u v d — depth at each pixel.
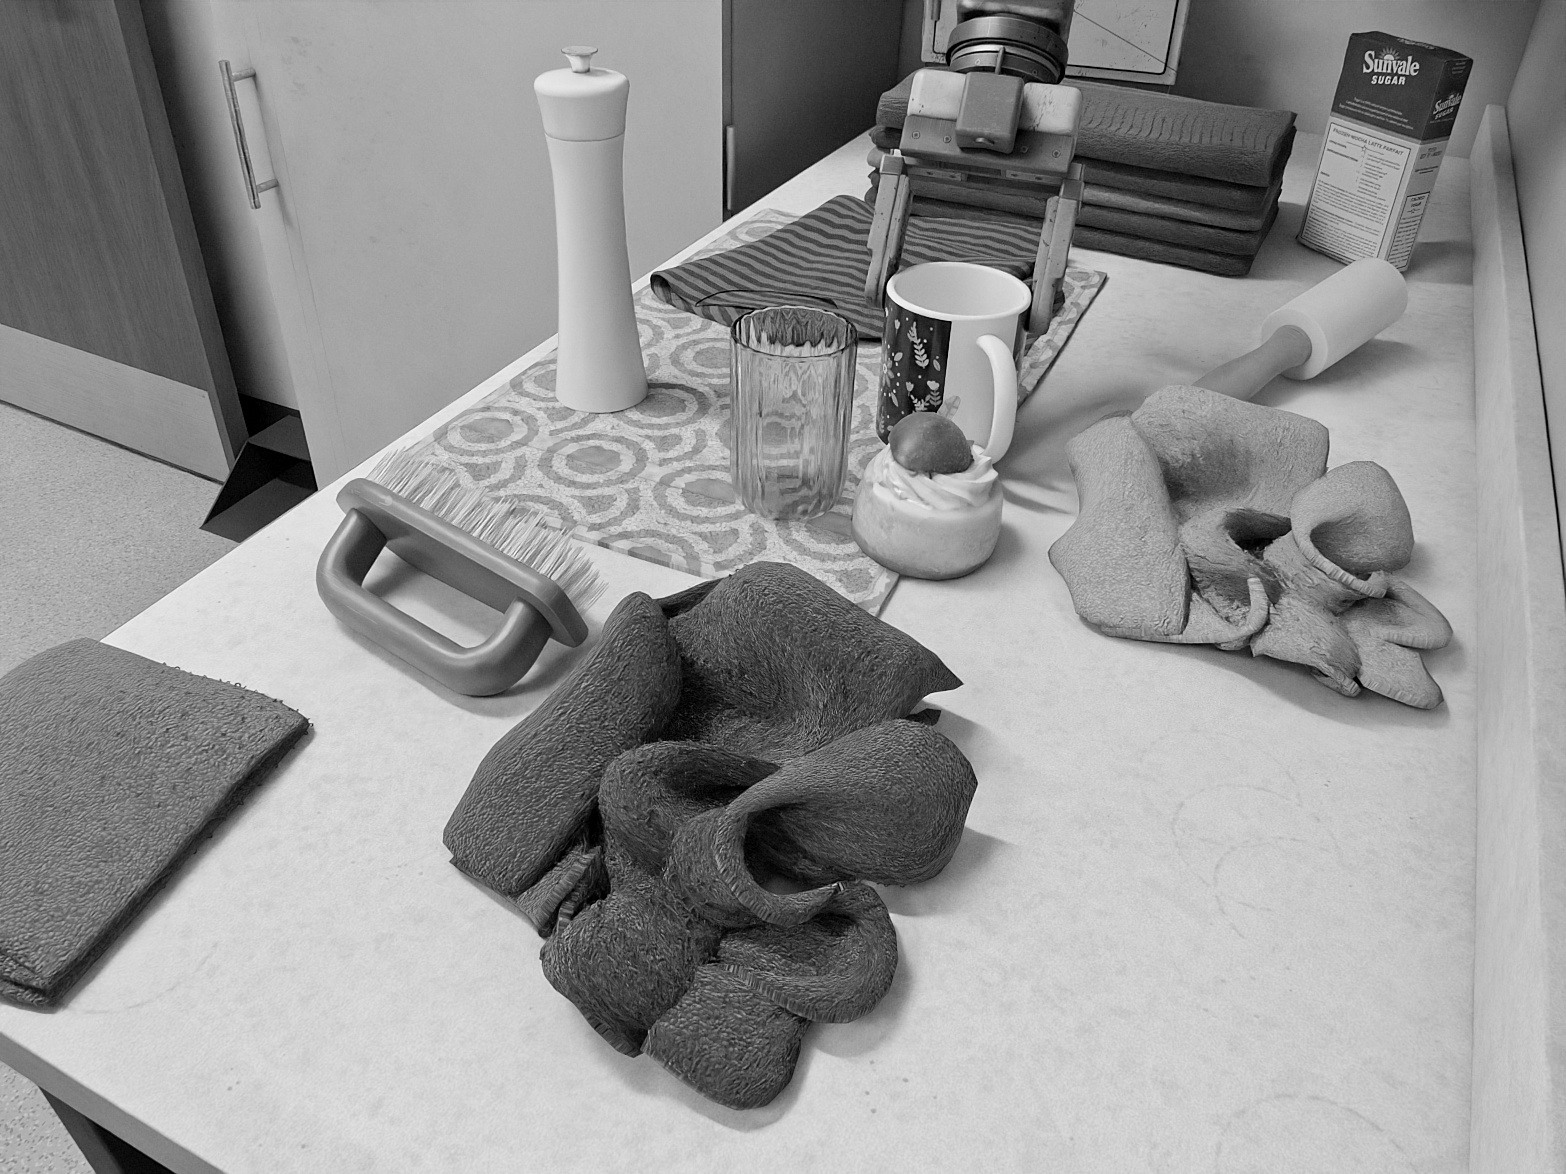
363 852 0.464
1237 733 0.531
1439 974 0.429
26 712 0.497
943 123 0.667
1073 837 0.480
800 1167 0.368
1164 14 1.118
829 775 0.446
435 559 0.570
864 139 1.246
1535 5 1.185
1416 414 0.783
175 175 1.972
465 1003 0.411
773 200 1.084
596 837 0.464
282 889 0.448
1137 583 0.584
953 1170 0.368
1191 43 1.349
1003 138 0.640
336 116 1.323
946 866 0.466
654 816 0.440
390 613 0.544
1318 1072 0.397
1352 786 0.506
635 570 0.619
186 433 2.300
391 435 1.570
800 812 0.451
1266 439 0.655
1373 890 0.460
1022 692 0.550
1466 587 0.625
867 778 0.440
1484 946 0.425
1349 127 0.953
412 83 1.255
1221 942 0.440
